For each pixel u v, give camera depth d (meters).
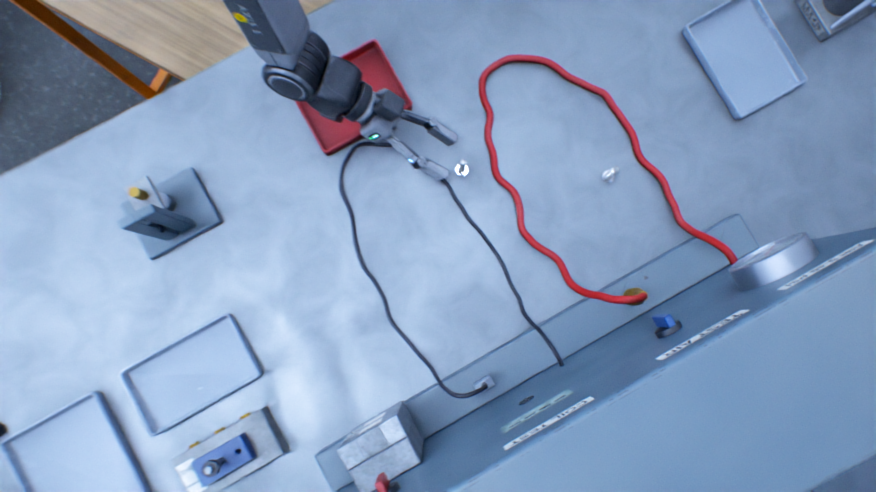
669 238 0.836
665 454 0.520
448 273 0.831
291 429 0.815
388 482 0.622
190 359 0.818
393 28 0.857
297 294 0.828
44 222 0.835
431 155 0.844
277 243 0.834
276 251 0.833
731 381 0.525
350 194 0.839
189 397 0.815
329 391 0.819
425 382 0.820
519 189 0.841
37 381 0.819
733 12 0.857
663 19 0.859
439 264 0.832
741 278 0.624
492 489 0.517
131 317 0.825
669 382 0.525
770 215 0.839
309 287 0.829
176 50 0.932
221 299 0.828
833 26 0.832
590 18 0.859
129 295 0.827
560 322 0.797
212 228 0.835
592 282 0.831
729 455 0.520
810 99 0.851
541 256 0.834
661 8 0.861
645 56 0.855
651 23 0.859
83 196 0.837
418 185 0.840
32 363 0.820
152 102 0.848
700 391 0.524
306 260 0.832
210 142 0.844
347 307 0.827
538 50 0.855
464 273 0.831
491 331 0.826
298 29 0.634
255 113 0.847
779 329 0.528
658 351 0.579
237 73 0.851
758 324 0.529
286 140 0.844
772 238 0.837
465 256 0.833
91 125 1.761
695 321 0.614
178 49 0.932
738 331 0.528
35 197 0.837
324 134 0.842
